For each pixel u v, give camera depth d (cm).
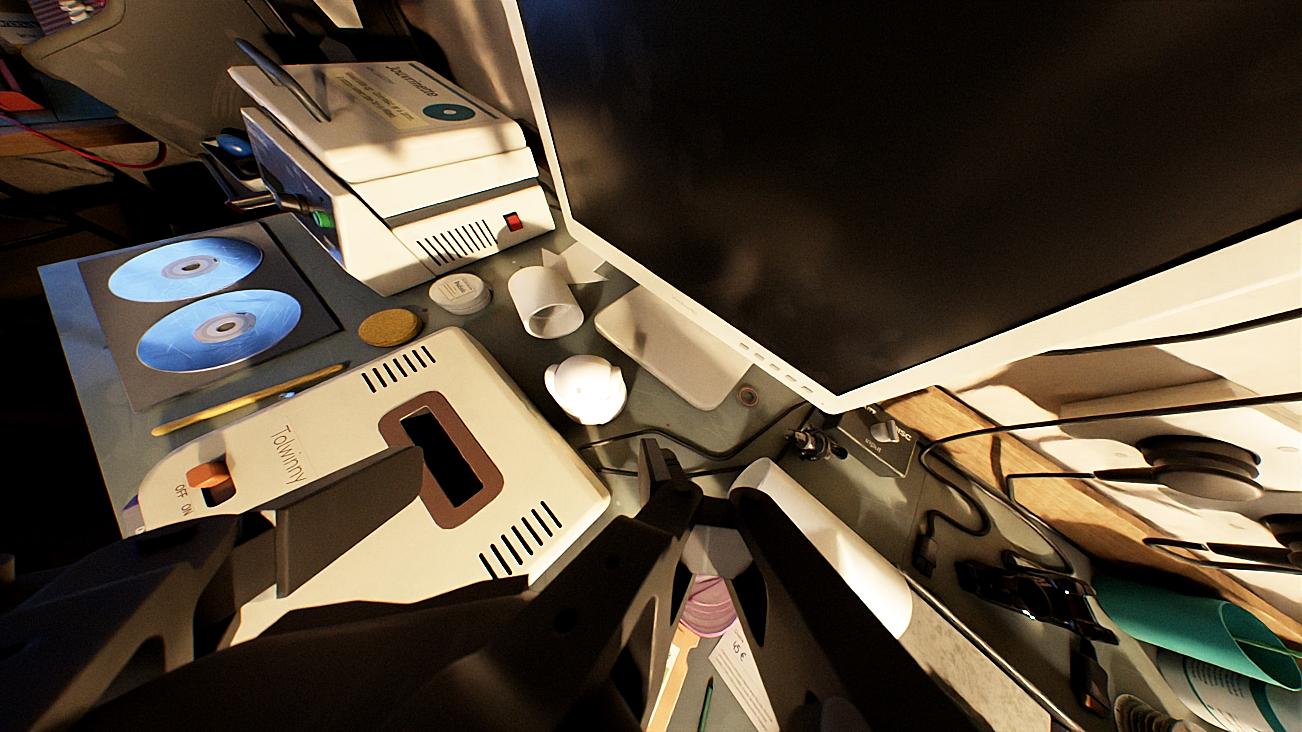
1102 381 21.4
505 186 32.7
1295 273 7.3
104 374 23.2
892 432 27.1
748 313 22.4
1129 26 6.5
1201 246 7.9
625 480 25.5
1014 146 8.7
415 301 32.0
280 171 27.1
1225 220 7.4
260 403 24.0
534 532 17.3
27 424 83.6
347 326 29.0
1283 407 16.7
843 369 20.1
